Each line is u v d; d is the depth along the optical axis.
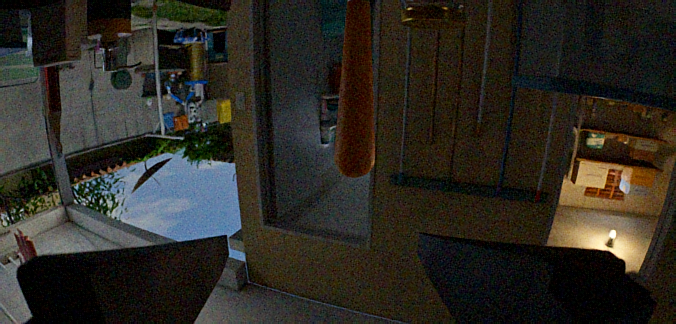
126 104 5.269
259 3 1.927
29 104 3.465
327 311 2.307
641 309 0.053
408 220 1.951
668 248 1.401
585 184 3.095
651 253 1.505
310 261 2.310
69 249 2.785
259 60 2.046
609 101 2.757
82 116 4.434
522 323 0.073
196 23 5.109
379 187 1.953
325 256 2.249
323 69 3.267
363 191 3.880
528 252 0.077
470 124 1.664
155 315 0.080
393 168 1.887
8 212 3.697
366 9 0.235
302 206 3.206
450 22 0.283
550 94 1.475
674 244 1.380
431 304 2.071
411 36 1.585
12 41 0.349
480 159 1.698
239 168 2.284
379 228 2.035
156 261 0.083
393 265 2.081
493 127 1.627
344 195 3.743
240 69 2.044
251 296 2.435
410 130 1.787
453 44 1.574
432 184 1.815
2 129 3.096
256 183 2.269
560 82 0.207
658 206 3.017
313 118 2.836
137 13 3.684
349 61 0.244
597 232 2.788
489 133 1.643
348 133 0.258
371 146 0.266
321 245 2.232
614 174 3.191
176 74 6.163
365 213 3.271
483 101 1.565
